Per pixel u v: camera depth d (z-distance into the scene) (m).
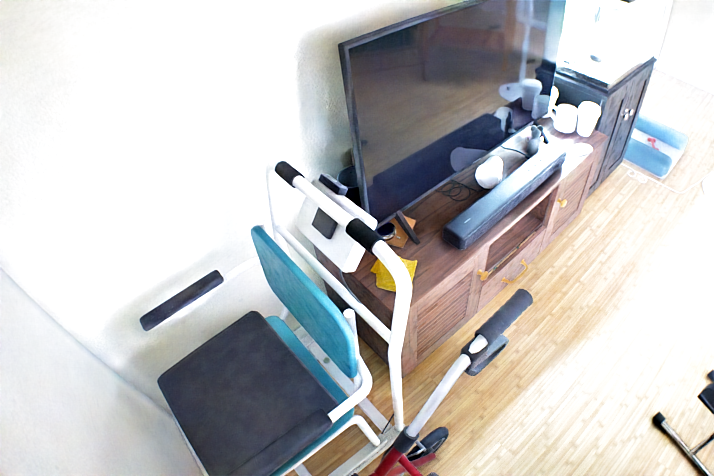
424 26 0.884
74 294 0.904
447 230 1.174
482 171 1.320
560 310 1.618
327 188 0.854
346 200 0.830
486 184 1.347
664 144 2.242
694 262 1.672
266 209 1.188
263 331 1.094
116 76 0.725
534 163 1.331
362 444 1.349
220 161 1.002
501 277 1.497
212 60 0.843
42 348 0.738
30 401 0.570
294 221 1.290
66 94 0.676
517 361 1.493
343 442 1.360
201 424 0.919
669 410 1.243
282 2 0.867
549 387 1.400
